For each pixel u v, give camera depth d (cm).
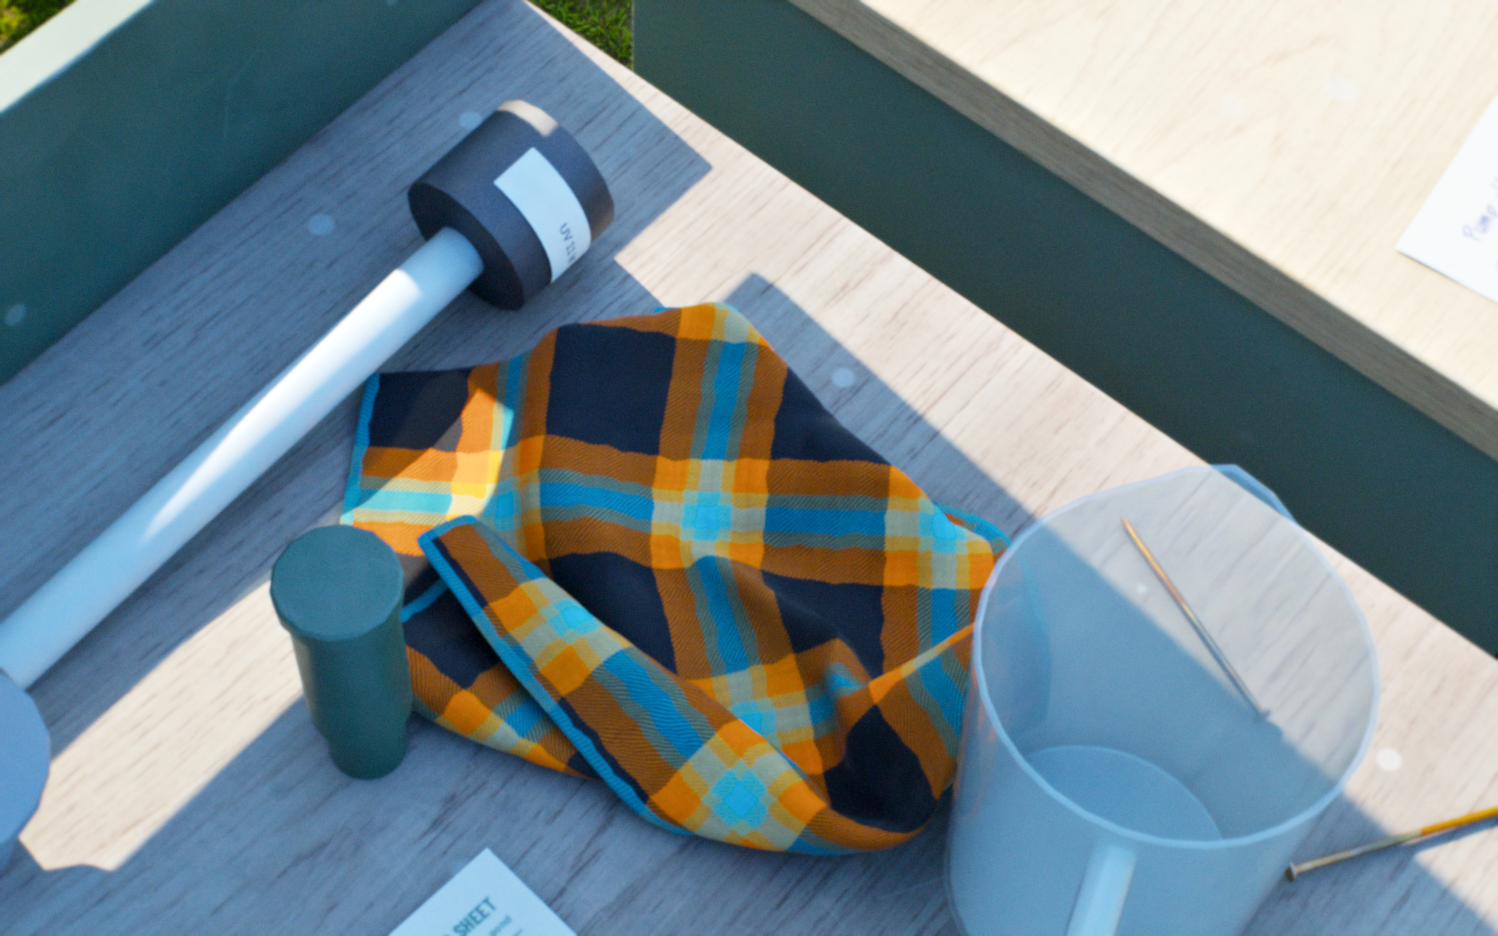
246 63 88.6
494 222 86.1
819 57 106.0
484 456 86.7
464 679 80.7
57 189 84.1
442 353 89.6
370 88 96.1
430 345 89.8
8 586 83.8
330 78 93.5
